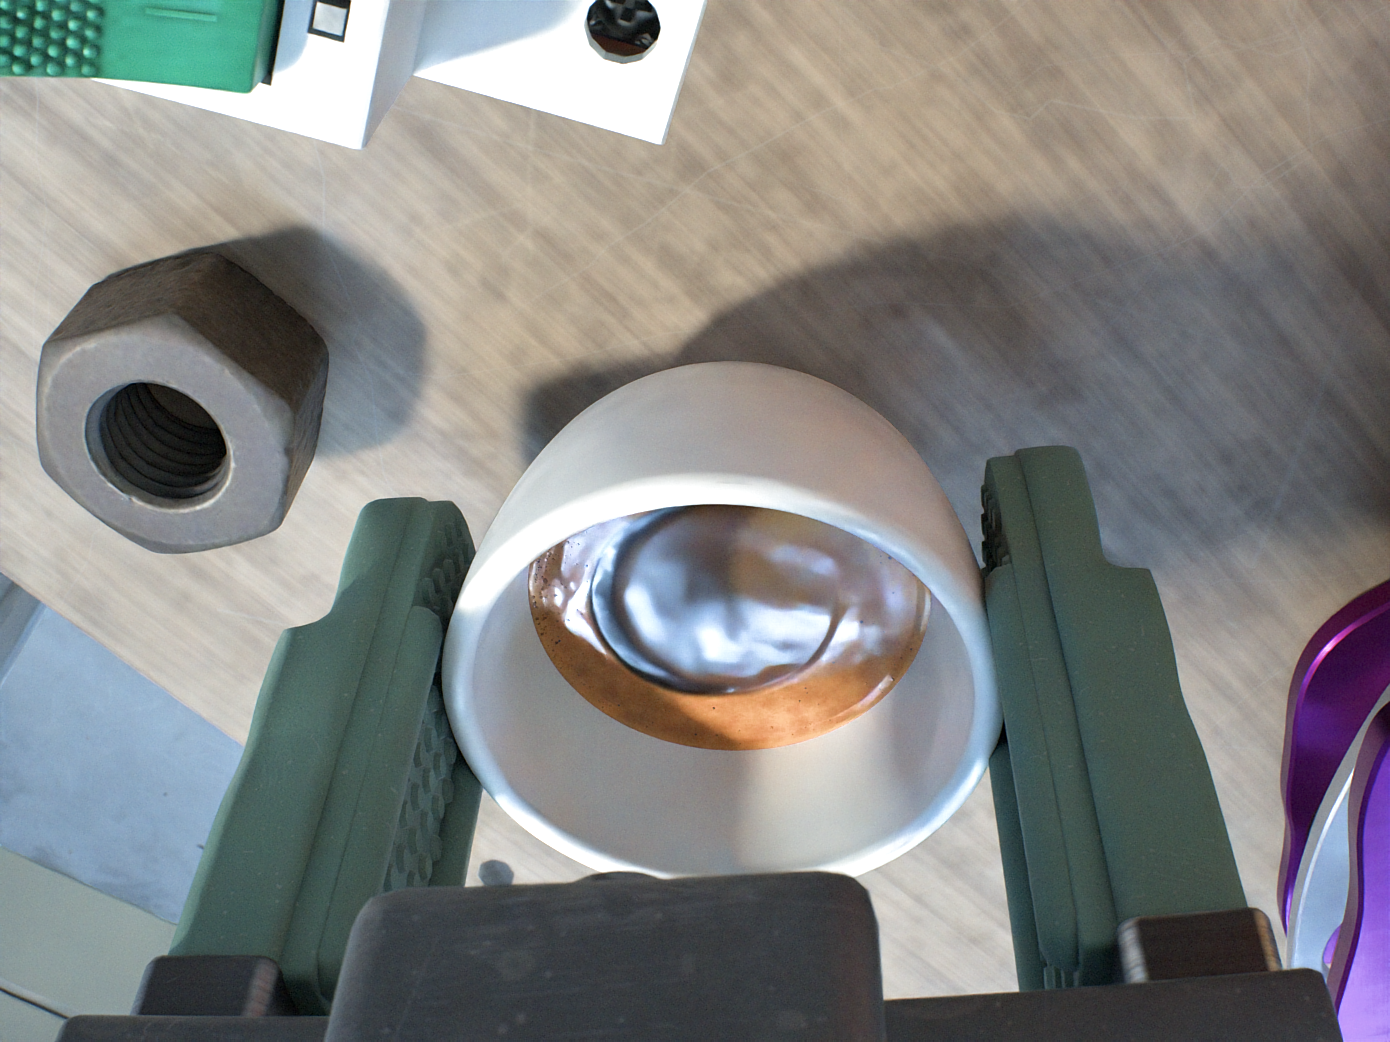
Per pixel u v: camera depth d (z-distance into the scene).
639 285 0.188
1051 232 0.181
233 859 0.135
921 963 0.260
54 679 1.600
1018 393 0.194
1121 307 0.186
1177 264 0.182
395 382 0.198
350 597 0.165
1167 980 0.103
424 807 0.161
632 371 0.195
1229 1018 0.099
